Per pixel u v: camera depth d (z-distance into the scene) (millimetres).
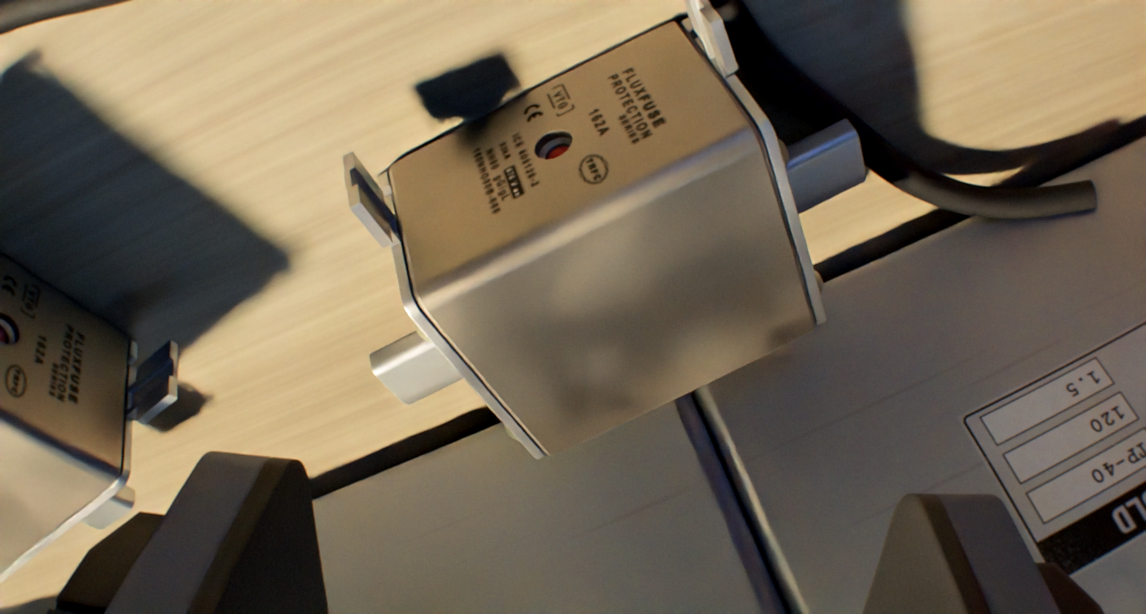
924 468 140
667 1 123
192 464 168
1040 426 137
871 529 137
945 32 139
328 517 172
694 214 113
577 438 141
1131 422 131
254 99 117
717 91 112
